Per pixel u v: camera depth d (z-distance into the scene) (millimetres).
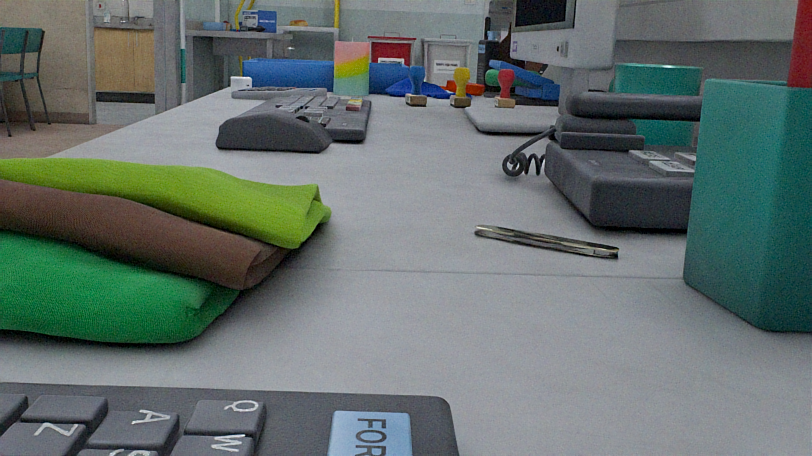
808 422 257
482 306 356
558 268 422
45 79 7625
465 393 267
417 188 634
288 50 6161
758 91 340
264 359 288
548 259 439
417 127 1083
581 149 623
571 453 231
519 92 1625
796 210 326
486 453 229
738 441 242
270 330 317
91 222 311
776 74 913
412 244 459
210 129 967
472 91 1764
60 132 7050
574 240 461
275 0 6928
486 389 271
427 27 7029
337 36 6955
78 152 748
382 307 349
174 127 973
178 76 5043
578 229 514
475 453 228
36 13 7502
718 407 265
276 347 300
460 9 7011
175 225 319
